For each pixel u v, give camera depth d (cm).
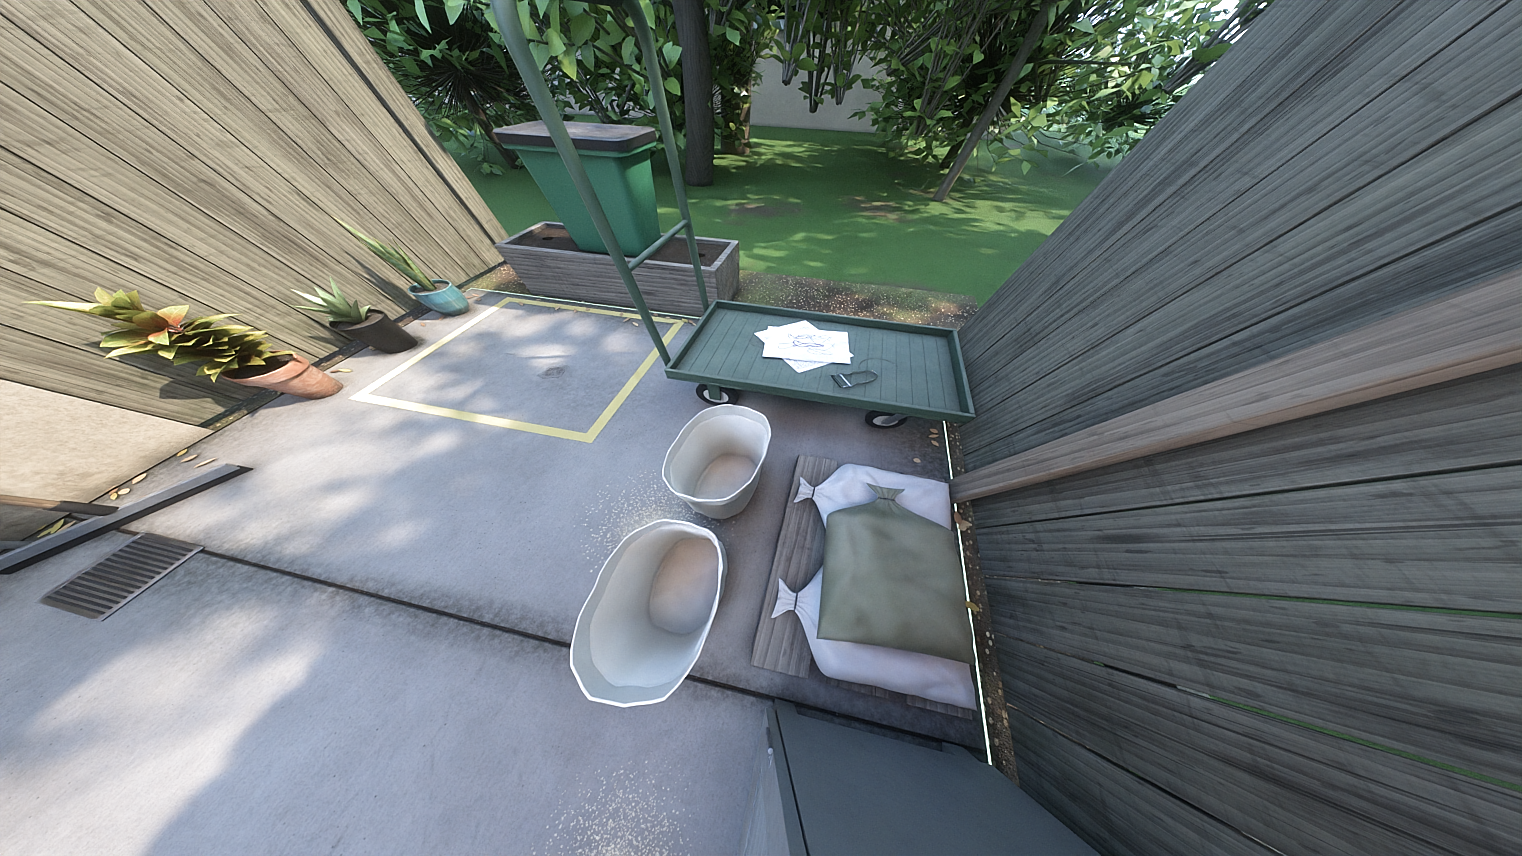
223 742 53.3
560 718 56.1
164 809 48.6
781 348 94.5
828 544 58.8
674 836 48.1
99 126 69.6
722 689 59.1
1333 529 29.9
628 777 51.8
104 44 67.8
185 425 89.2
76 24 65.0
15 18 60.4
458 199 137.5
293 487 83.3
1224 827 30.9
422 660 60.9
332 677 59.0
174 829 47.4
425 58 184.5
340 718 55.5
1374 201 33.2
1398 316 26.7
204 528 75.9
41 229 67.2
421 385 108.4
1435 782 22.9
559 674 60.0
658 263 117.6
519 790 50.6
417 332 127.6
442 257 138.0
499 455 91.0
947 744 54.5
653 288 129.4
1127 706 40.4
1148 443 41.9
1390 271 31.0
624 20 147.3
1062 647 50.1
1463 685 23.0
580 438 95.4
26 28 61.4
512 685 58.8
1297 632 30.2
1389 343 26.8
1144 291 53.9
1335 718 27.2
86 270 72.4
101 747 52.6
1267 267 39.8
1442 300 25.1
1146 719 38.4
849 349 95.6
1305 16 43.5
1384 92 34.9
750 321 104.0
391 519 78.4
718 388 91.8
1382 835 24.1
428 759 52.6
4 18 59.7
